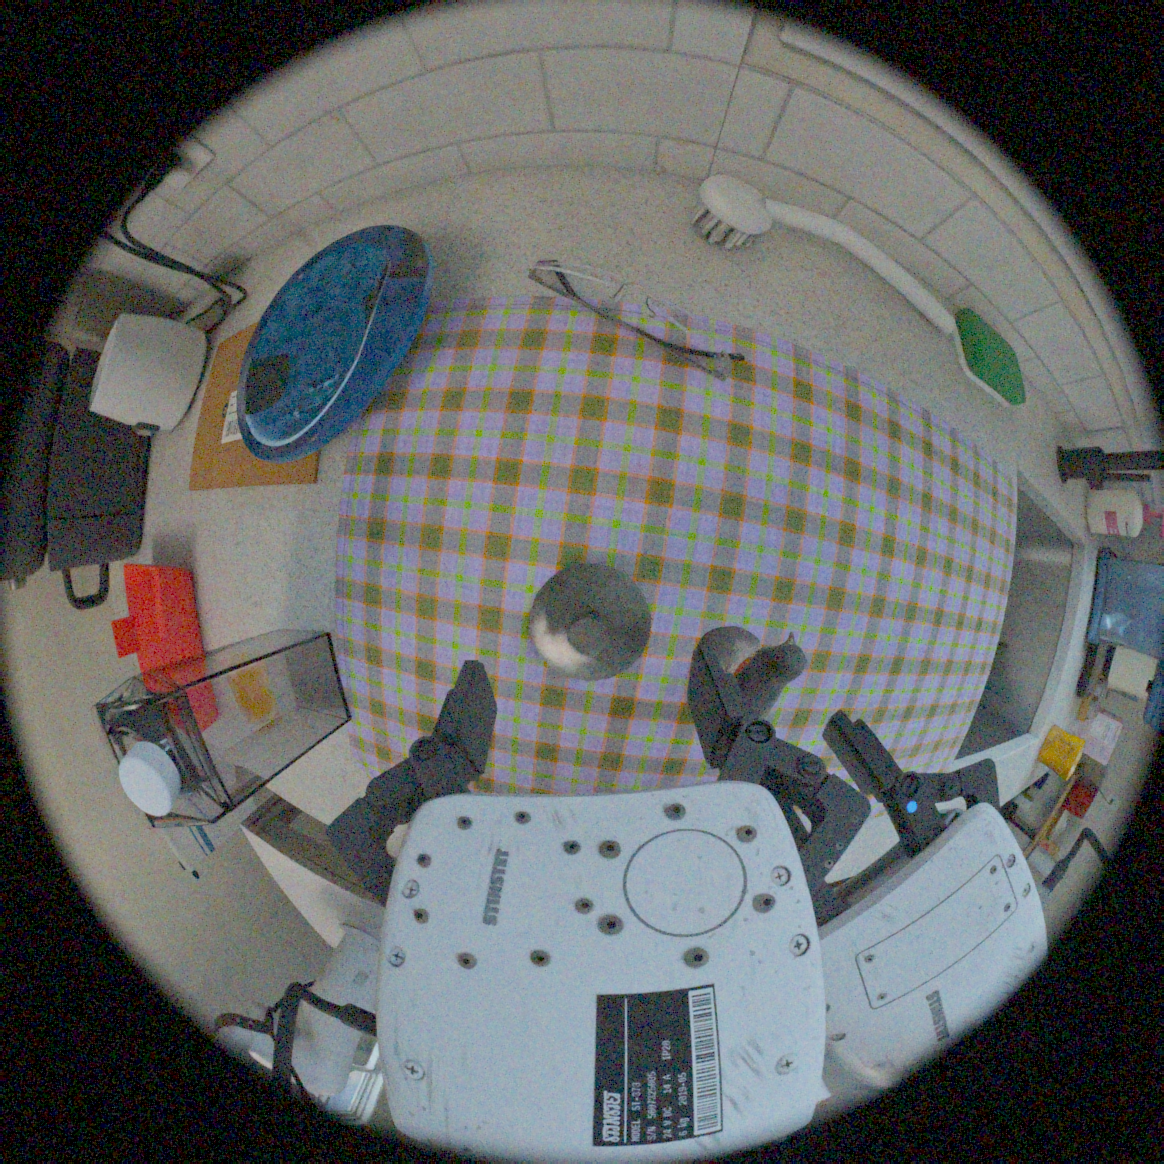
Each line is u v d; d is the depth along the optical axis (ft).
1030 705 0.753
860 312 0.493
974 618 0.560
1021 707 0.817
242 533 0.638
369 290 0.481
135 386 0.305
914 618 0.573
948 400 0.500
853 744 0.315
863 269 0.466
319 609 0.648
